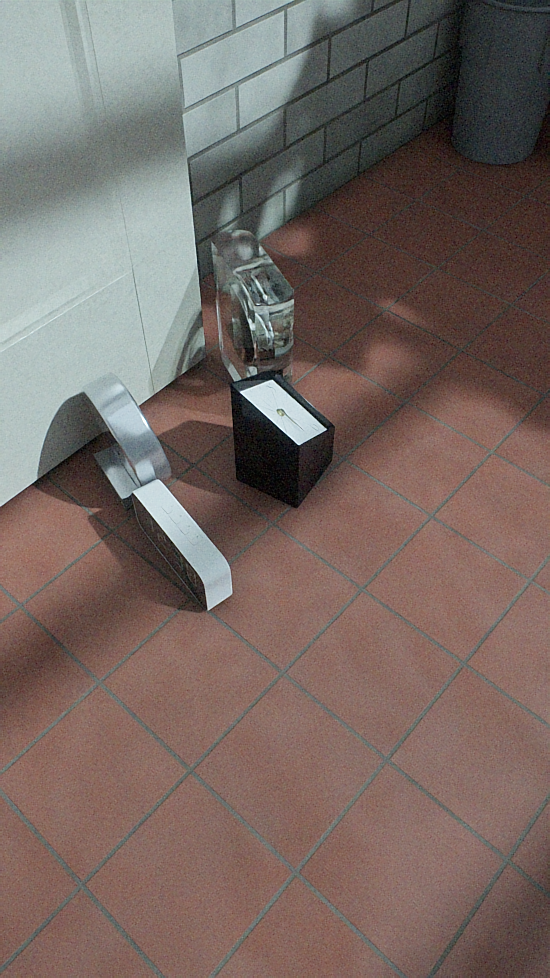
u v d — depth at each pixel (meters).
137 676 0.918
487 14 1.397
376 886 0.779
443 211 1.498
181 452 1.131
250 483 1.085
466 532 1.040
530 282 1.363
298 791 0.836
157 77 0.873
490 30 1.411
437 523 1.050
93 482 1.098
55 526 1.052
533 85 1.468
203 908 0.768
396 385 1.211
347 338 1.278
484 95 1.499
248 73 1.195
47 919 0.763
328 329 1.292
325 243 1.438
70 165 0.863
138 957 0.743
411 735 0.872
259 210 1.396
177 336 1.152
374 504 1.070
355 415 1.172
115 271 0.988
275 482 1.048
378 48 1.406
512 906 0.767
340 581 0.995
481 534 1.038
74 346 1.001
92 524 1.053
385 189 1.547
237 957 0.742
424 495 1.079
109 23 0.792
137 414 0.960
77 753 0.863
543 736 0.870
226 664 0.927
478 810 0.822
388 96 1.510
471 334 1.282
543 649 0.935
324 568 1.008
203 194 1.263
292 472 1.010
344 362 1.243
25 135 0.802
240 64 1.173
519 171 1.583
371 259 1.408
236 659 0.931
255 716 0.887
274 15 1.172
